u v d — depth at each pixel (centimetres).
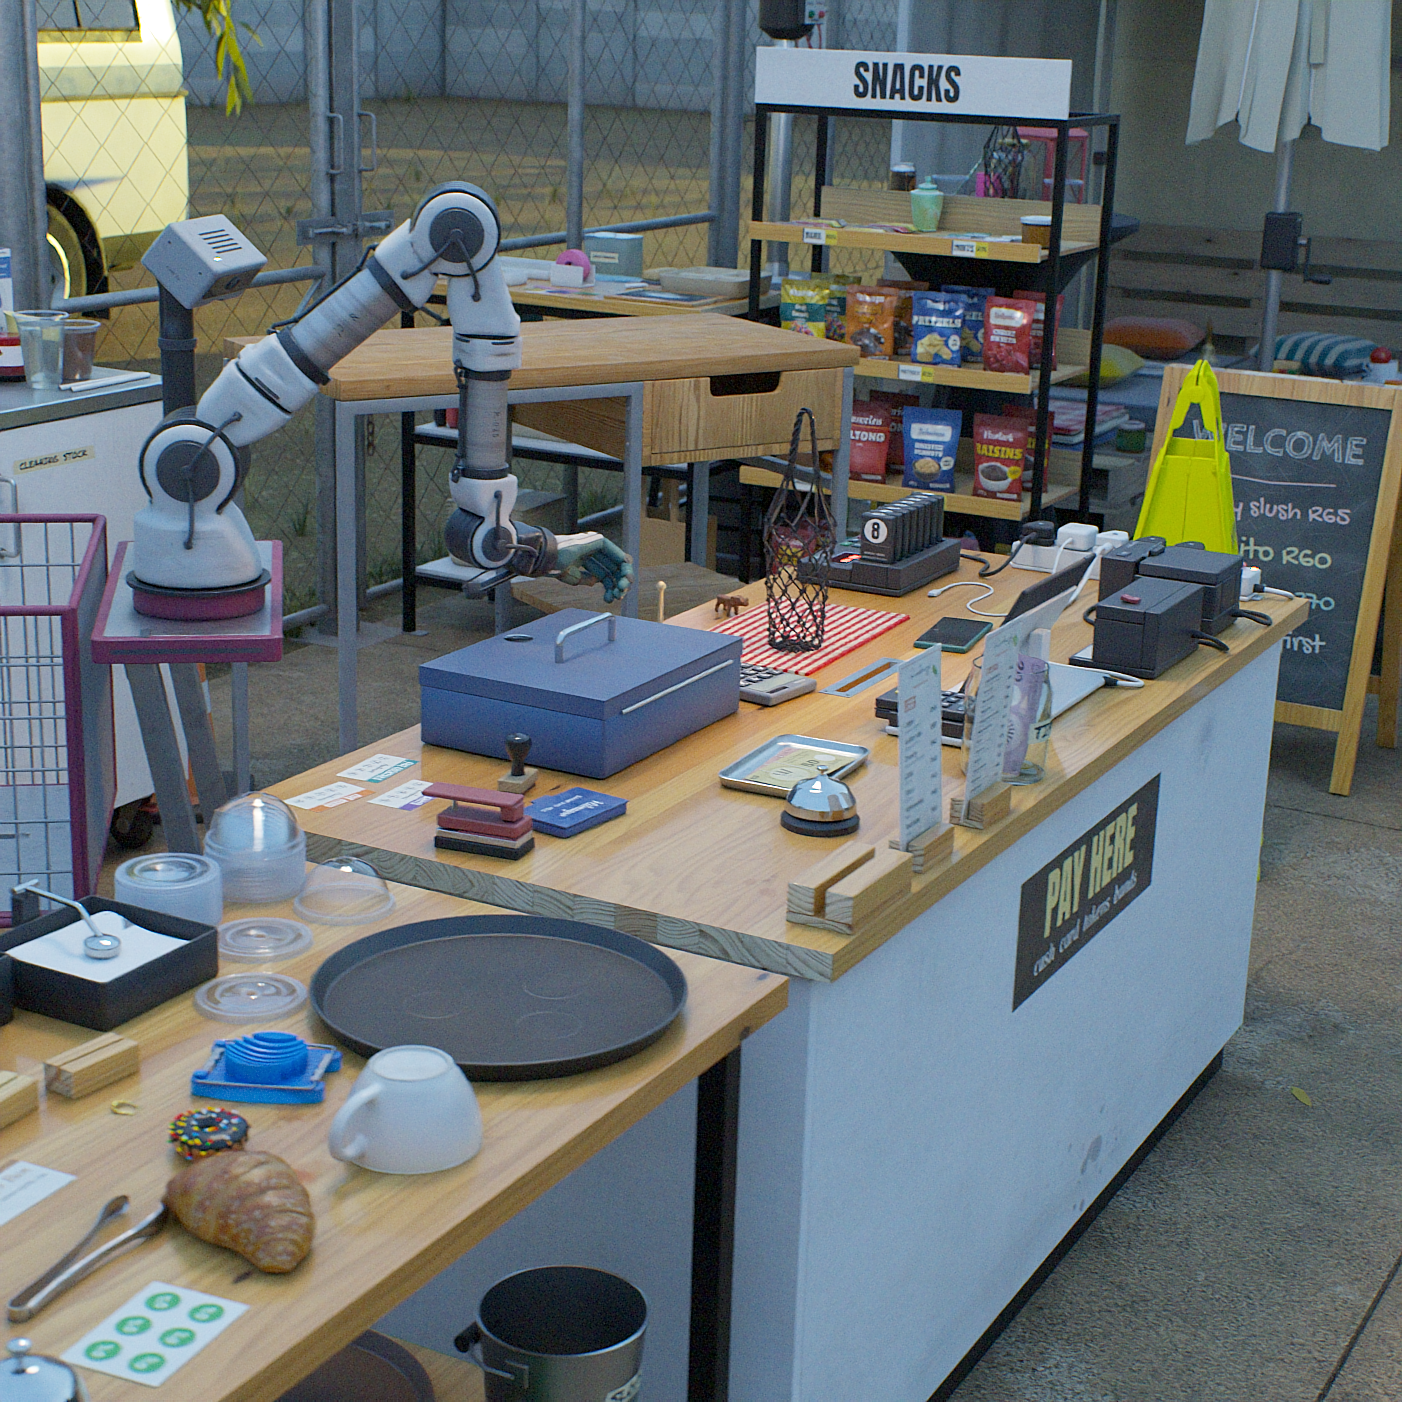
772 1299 239.7
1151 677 317.0
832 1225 243.3
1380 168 878.7
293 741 529.3
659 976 216.6
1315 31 573.1
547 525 616.5
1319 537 516.6
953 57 519.5
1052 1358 300.1
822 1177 238.9
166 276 309.0
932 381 534.4
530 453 586.8
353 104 581.1
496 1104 192.5
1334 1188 345.3
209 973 214.1
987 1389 293.0
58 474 416.5
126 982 204.3
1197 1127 362.3
